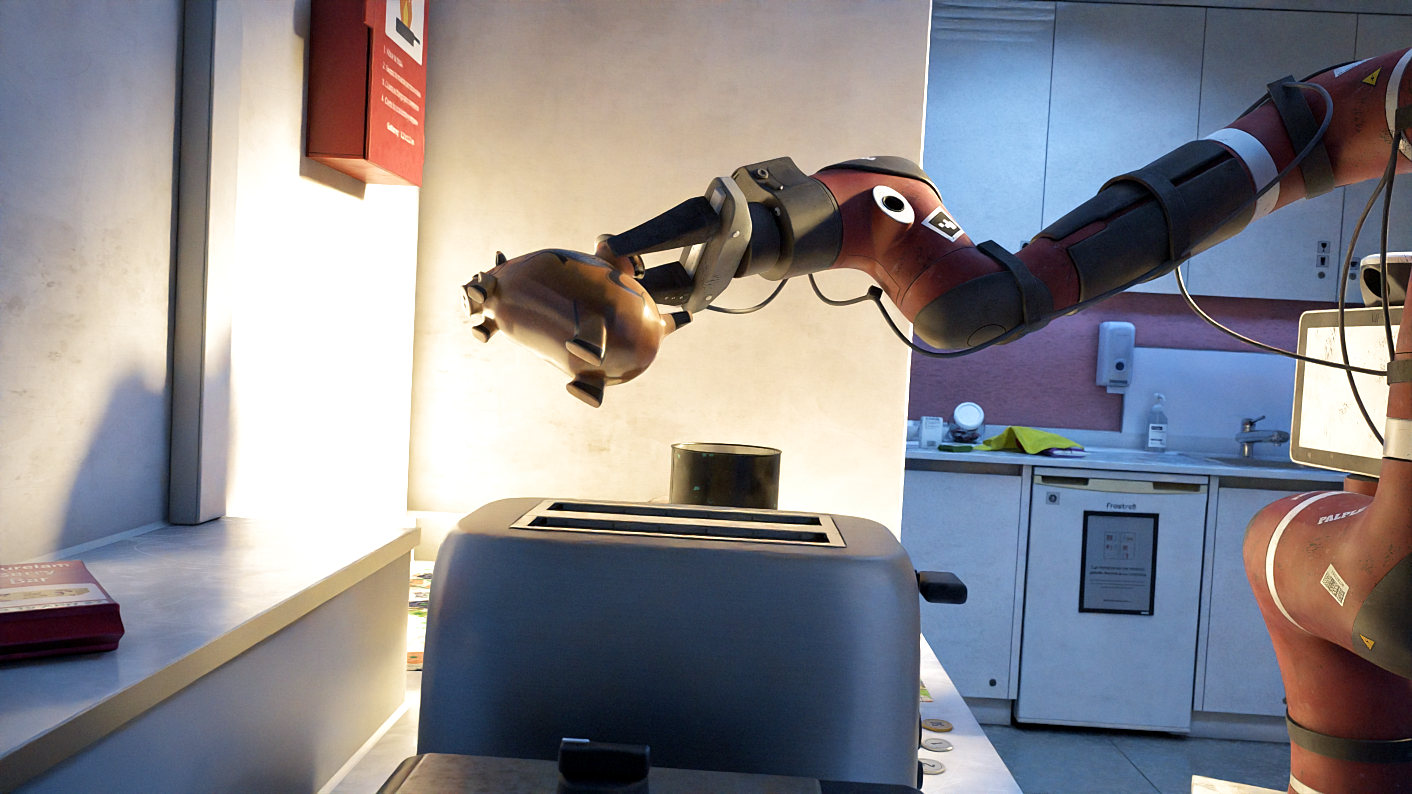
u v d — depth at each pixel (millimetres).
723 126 1379
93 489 719
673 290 911
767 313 1386
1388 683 1026
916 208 945
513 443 1404
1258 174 954
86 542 714
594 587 551
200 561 694
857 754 550
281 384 1006
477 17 1384
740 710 549
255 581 648
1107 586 3502
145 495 783
